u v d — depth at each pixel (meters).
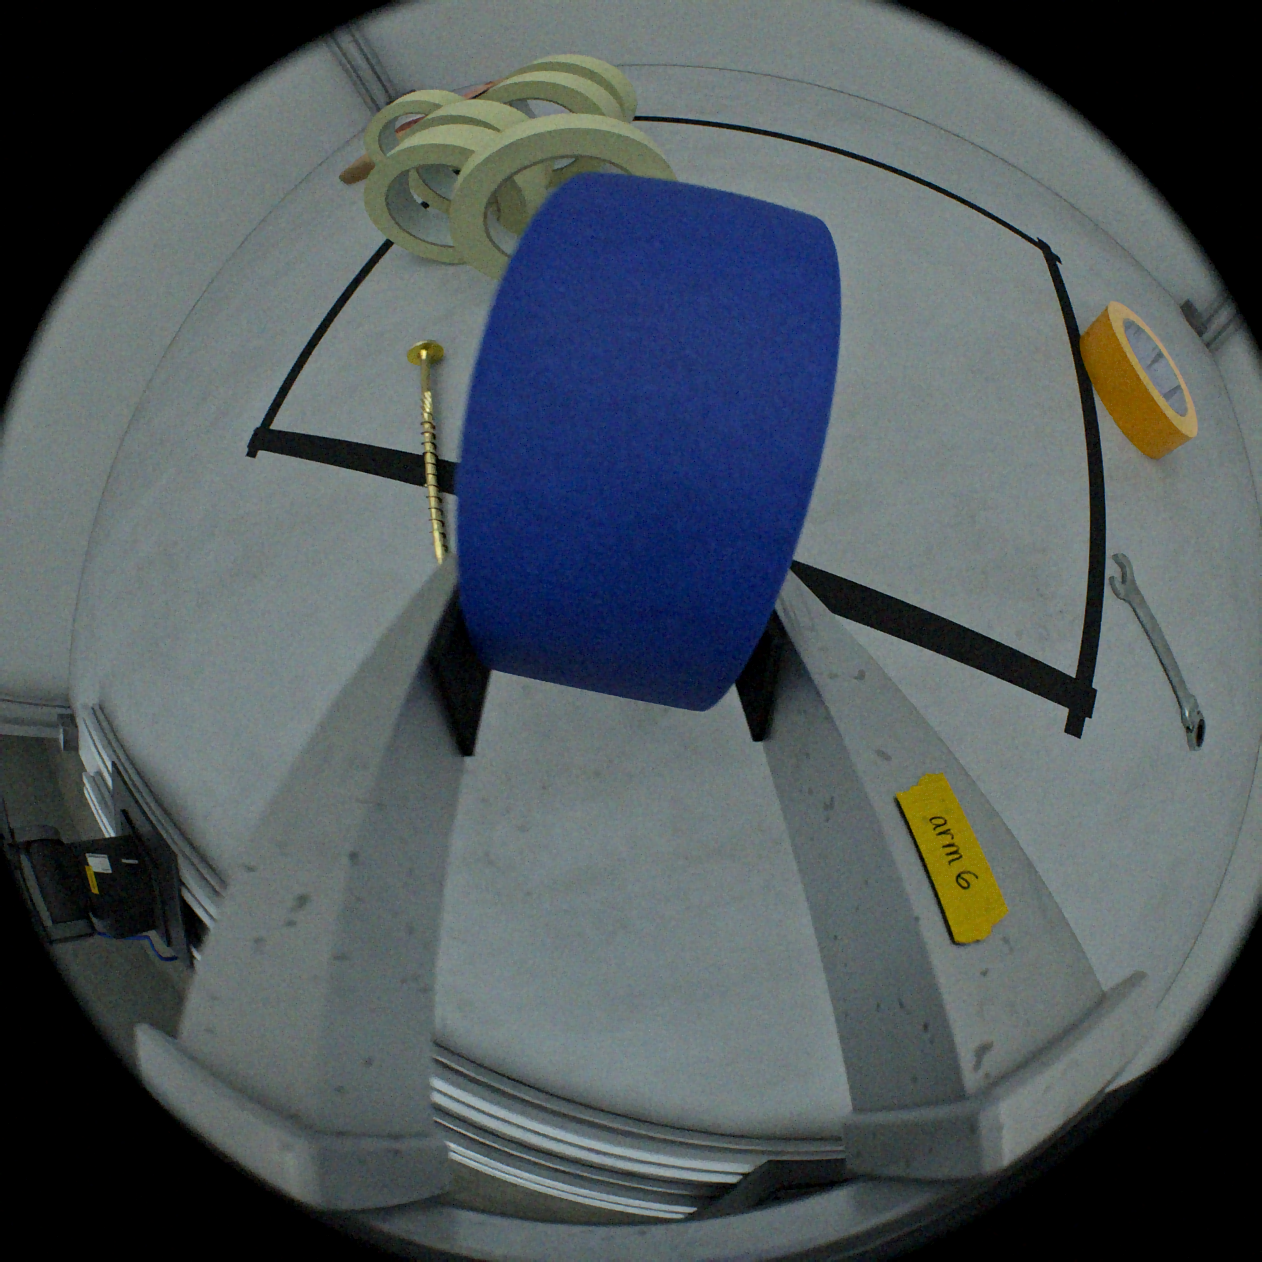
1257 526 0.151
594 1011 0.193
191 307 0.315
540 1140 0.155
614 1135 0.161
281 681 0.228
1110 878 0.165
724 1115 0.176
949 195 0.223
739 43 0.214
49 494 0.190
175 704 0.240
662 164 0.151
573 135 0.126
